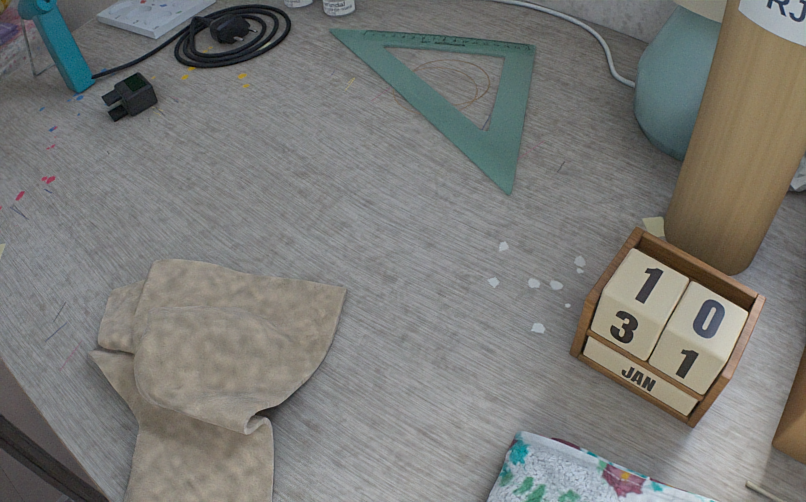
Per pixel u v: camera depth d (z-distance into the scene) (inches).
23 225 17.80
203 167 18.74
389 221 16.73
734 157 12.15
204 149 19.31
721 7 12.92
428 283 15.34
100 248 16.84
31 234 17.49
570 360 13.69
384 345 14.28
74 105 22.06
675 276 11.69
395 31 23.21
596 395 13.07
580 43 22.13
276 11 24.96
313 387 13.68
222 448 12.29
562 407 12.96
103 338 14.06
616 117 19.13
